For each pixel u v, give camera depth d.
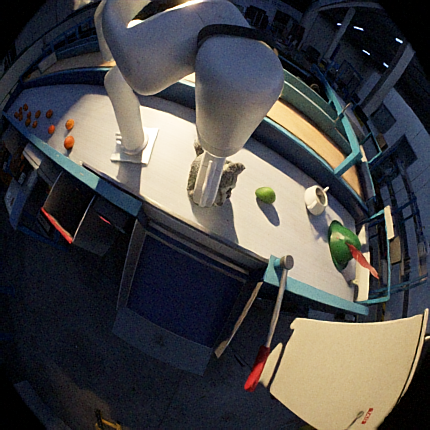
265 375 0.377
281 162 0.710
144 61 0.085
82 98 0.617
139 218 0.409
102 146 0.539
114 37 0.065
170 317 0.486
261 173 0.653
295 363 0.301
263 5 10.847
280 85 0.085
